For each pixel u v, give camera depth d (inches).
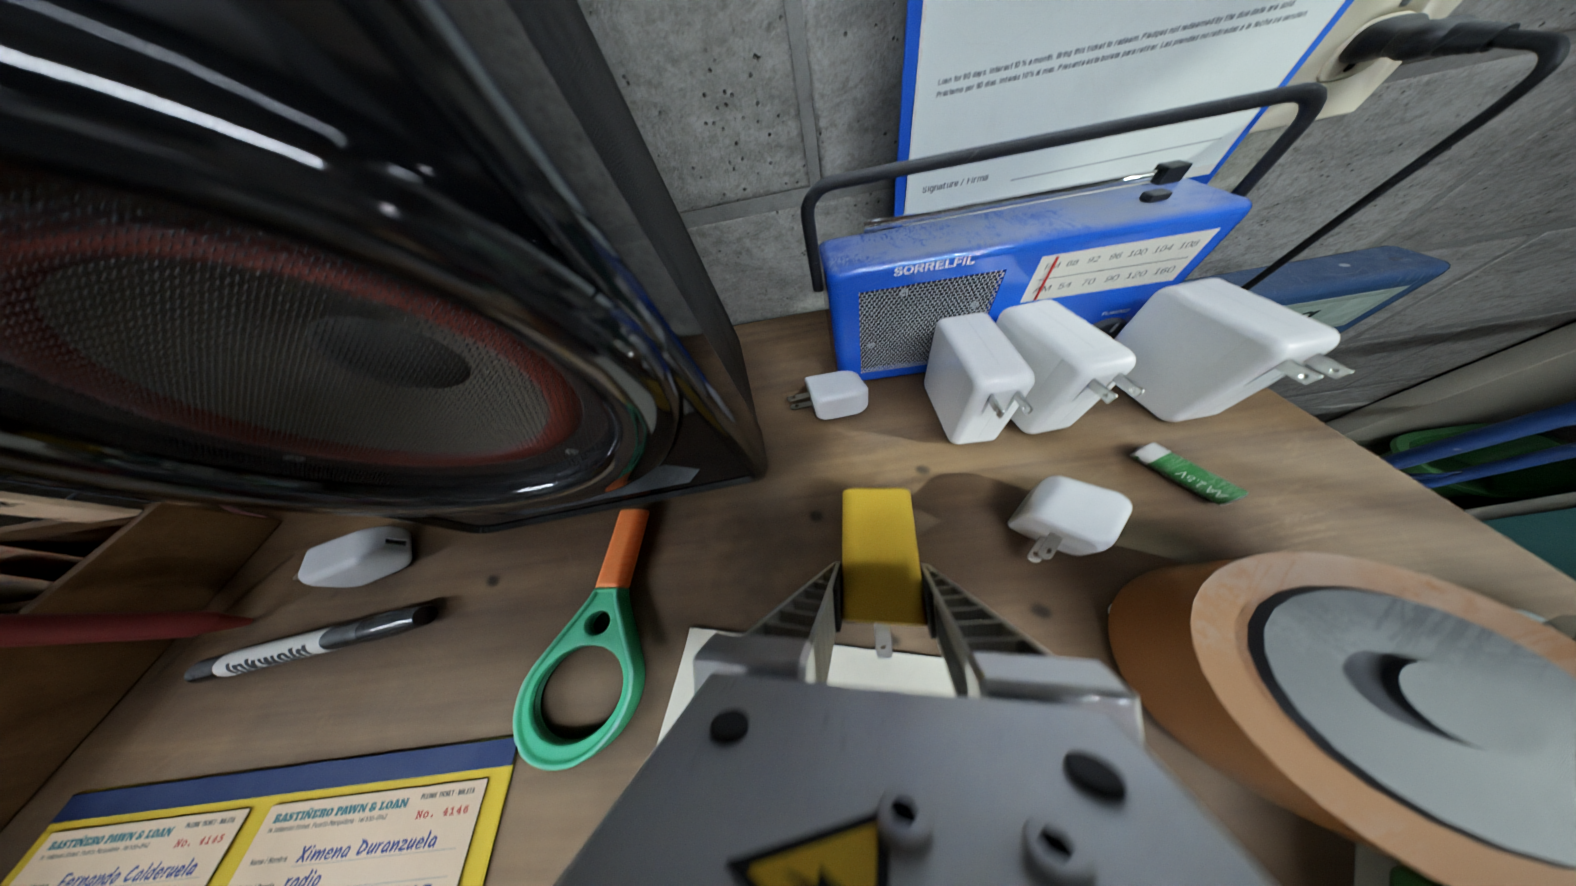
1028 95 7.70
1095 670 2.68
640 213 5.35
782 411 11.14
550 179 2.87
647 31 7.59
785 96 8.77
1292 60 7.62
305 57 2.10
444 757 6.54
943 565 7.41
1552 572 5.83
